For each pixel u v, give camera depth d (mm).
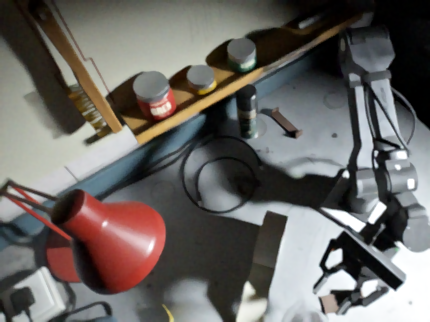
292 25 902
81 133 761
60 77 641
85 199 484
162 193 971
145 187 980
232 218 937
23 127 668
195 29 747
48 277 845
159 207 952
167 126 765
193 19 726
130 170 983
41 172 771
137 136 736
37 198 871
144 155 973
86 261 507
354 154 820
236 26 811
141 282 863
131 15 639
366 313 827
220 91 790
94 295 849
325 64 1185
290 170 1002
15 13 527
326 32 873
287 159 1018
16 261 888
